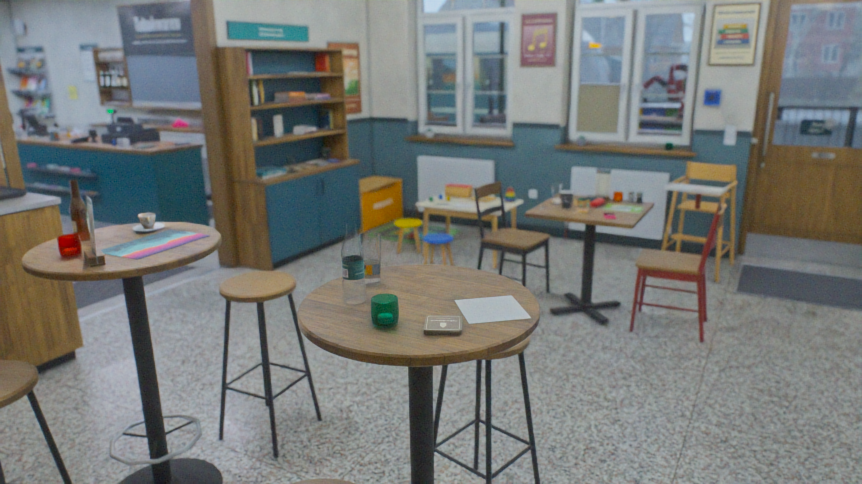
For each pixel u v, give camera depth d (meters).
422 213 6.982
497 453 2.831
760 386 3.383
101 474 2.716
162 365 3.693
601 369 3.588
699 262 3.984
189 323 4.287
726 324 4.176
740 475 2.663
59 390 3.422
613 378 3.485
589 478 2.655
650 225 5.705
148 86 8.300
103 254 2.062
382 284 1.854
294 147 5.945
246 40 5.277
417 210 6.932
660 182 5.573
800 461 2.751
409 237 6.239
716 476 2.659
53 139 6.787
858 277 5.038
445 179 6.626
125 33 8.225
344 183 6.032
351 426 3.053
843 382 3.415
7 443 2.946
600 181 4.443
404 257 5.681
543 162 6.156
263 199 5.155
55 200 3.489
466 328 1.542
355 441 2.932
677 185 4.993
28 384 1.956
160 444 2.507
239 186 5.253
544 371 3.572
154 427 2.478
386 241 6.194
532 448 2.426
